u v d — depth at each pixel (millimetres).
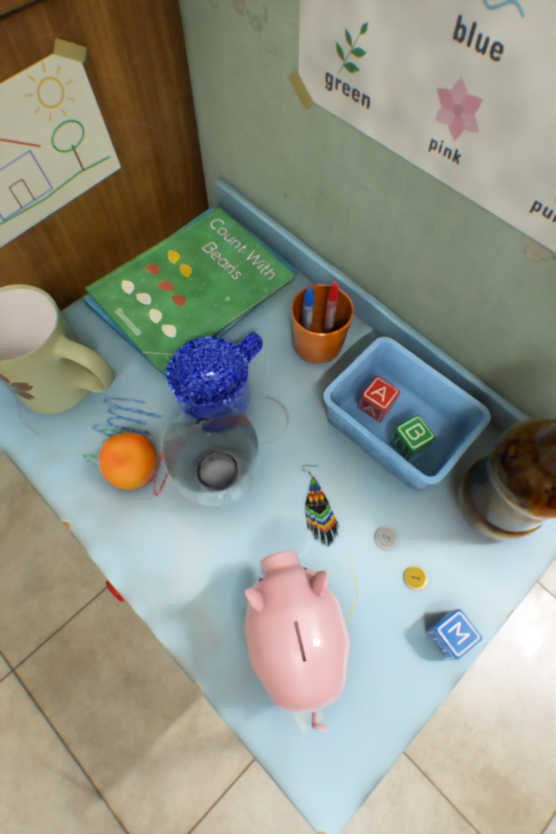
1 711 900
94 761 871
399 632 535
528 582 559
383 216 566
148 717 900
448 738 894
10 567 1002
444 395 606
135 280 696
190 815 842
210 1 547
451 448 617
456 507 592
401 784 865
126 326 664
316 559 565
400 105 459
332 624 448
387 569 562
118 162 656
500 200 448
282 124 589
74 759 873
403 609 545
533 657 950
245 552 567
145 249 794
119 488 577
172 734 890
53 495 590
